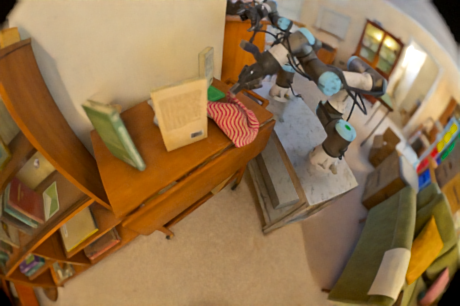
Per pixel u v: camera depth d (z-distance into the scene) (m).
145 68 0.554
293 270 0.810
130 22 0.366
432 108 1.077
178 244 0.888
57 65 0.262
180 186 0.410
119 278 0.678
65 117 0.402
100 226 0.596
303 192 0.527
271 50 0.371
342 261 0.811
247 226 0.993
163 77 0.649
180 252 0.858
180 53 0.616
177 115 0.369
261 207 0.971
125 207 0.338
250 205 1.082
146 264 0.778
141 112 0.545
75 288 0.505
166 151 0.447
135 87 0.582
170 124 0.378
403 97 2.606
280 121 0.734
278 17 0.522
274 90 0.820
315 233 0.962
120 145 0.323
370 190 1.049
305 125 0.737
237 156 0.550
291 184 0.917
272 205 0.936
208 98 0.606
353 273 0.549
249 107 0.594
